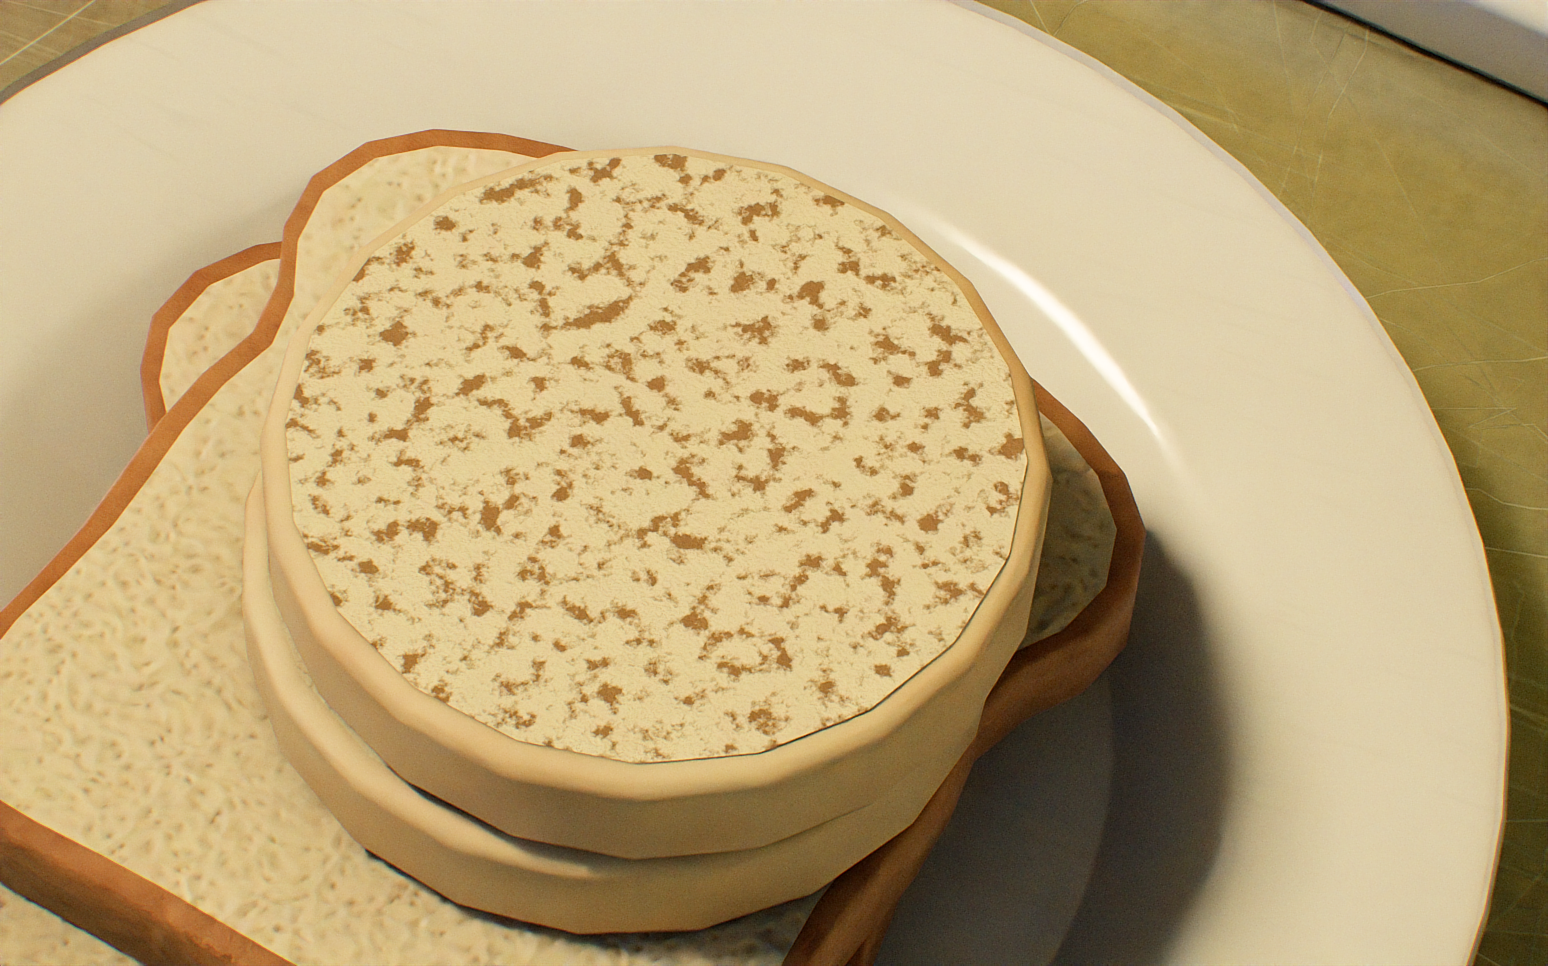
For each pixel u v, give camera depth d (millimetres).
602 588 466
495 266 490
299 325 524
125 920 482
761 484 474
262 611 482
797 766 456
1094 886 515
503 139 542
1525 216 580
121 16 595
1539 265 575
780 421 479
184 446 513
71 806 485
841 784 461
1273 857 507
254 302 542
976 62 568
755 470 475
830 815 466
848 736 457
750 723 457
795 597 466
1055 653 503
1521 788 532
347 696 466
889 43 569
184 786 487
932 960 510
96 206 555
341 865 482
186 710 492
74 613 499
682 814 457
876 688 460
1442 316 571
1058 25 596
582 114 566
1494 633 520
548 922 475
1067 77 566
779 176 499
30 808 484
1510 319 570
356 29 570
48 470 541
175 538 506
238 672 496
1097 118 563
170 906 478
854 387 482
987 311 490
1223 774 516
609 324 486
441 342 483
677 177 498
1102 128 562
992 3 598
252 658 489
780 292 489
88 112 561
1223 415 541
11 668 495
